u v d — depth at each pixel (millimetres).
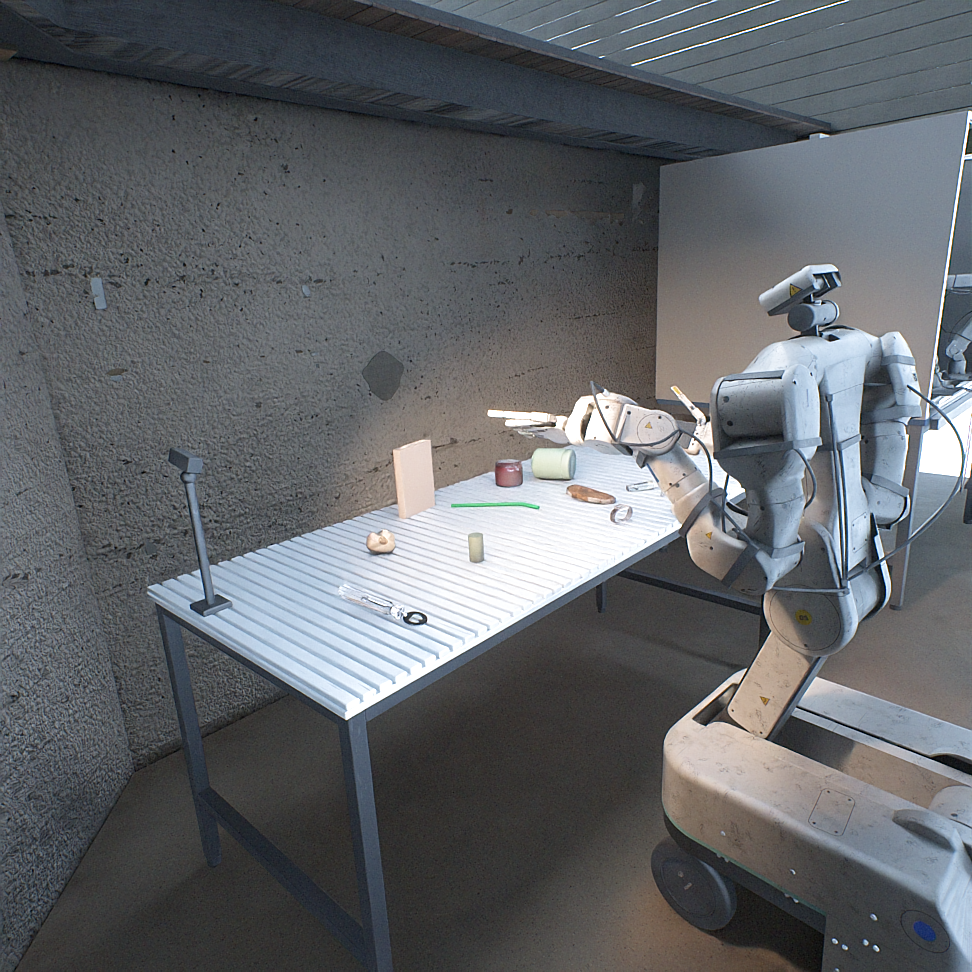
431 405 2660
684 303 3045
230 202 2001
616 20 5003
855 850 1192
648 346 3671
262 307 2125
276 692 2369
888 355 1347
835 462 1192
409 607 1360
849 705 1571
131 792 1992
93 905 1636
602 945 1464
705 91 3213
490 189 2703
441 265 2582
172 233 1903
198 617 1372
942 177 2335
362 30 2093
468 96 2415
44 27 1461
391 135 2344
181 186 1900
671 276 3057
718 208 2850
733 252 2850
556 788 1907
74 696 1774
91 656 1869
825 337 1261
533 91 2632
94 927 1580
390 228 2404
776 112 3731
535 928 1508
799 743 1553
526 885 1613
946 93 3840
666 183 2974
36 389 1714
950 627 2628
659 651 2559
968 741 1442
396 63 2193
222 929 1552
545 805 1849
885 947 1177
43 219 1691
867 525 1353
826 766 1390
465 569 1531
